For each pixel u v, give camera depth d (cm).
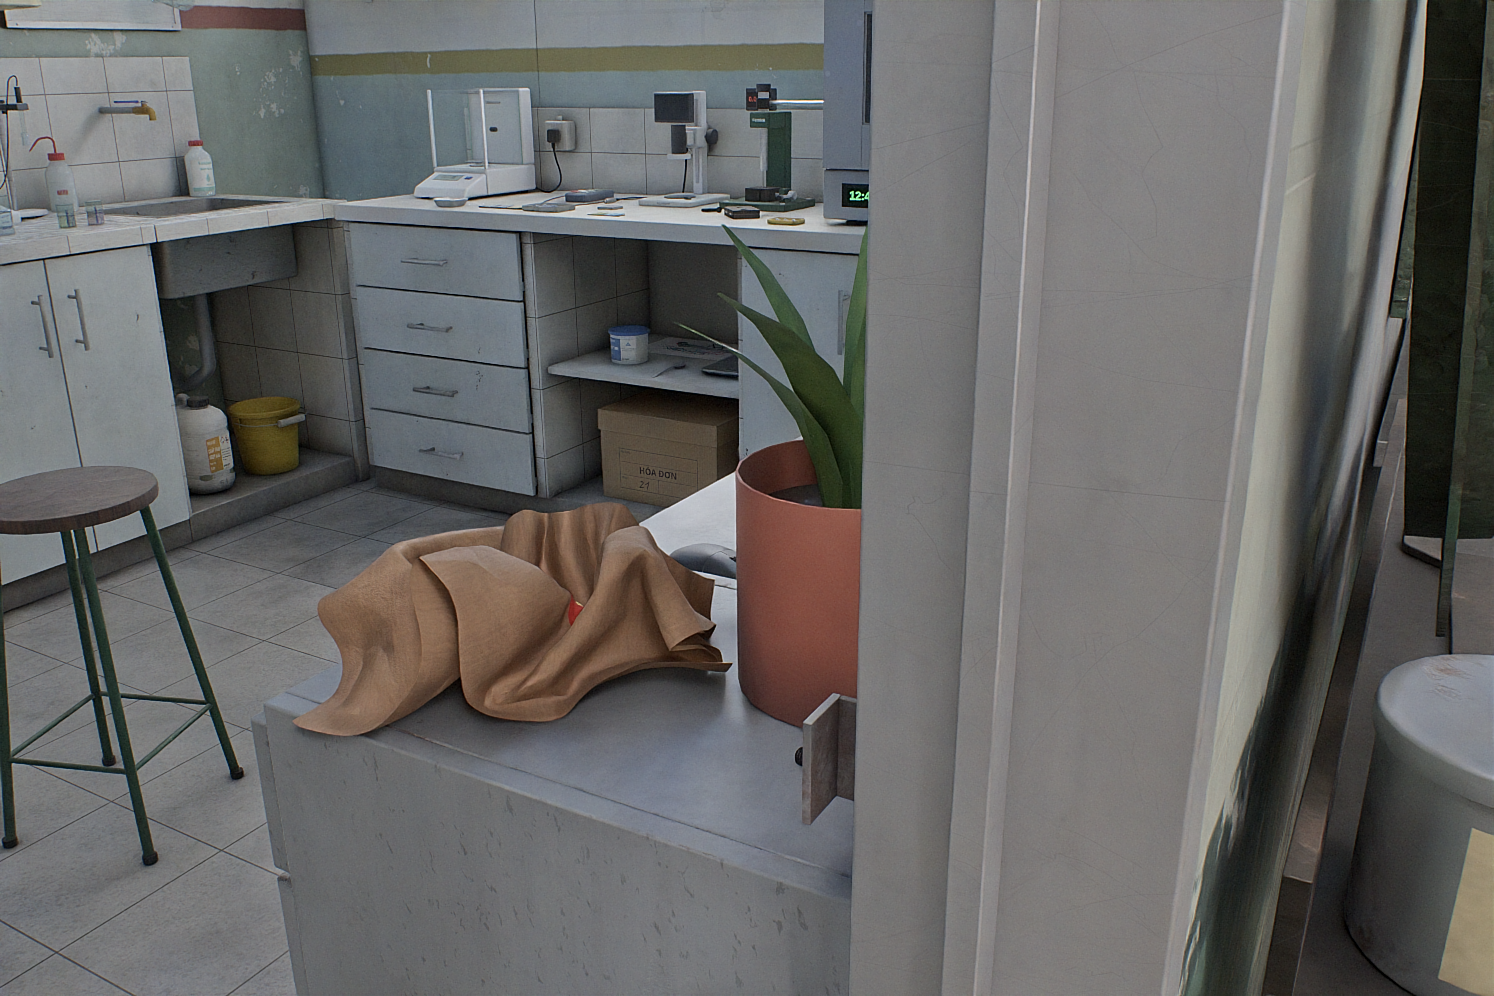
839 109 283.9
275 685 262.6
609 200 347.3
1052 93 31.5
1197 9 29.6
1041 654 36.6
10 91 336.6
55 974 177.0
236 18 397.1
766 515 62.7
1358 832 55.1
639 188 373.0
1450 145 42.5
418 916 66.7
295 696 68.9
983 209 33.6
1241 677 47.0
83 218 329.5
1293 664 76.3
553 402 347.3
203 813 216.7
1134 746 36.0
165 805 219.1
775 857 54.5
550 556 75.7
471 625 63.2
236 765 226.8
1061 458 34.6
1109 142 31.5
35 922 188.1
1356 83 52.7
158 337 320.2
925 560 37.6
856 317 67.3
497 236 331.7
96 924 187.8
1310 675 100.2
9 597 299.5
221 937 185.1
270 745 68.9
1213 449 32.4
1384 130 76.4
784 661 64.4
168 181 383.8
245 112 405.9
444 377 356.2
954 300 34.8
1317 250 47.8
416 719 66.3
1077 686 36.3
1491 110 37.1
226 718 249.1
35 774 228.8
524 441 348.1
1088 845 37.7
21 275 285.9
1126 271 32.2
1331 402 69.5
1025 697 37.3
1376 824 52.5
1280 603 58.7
